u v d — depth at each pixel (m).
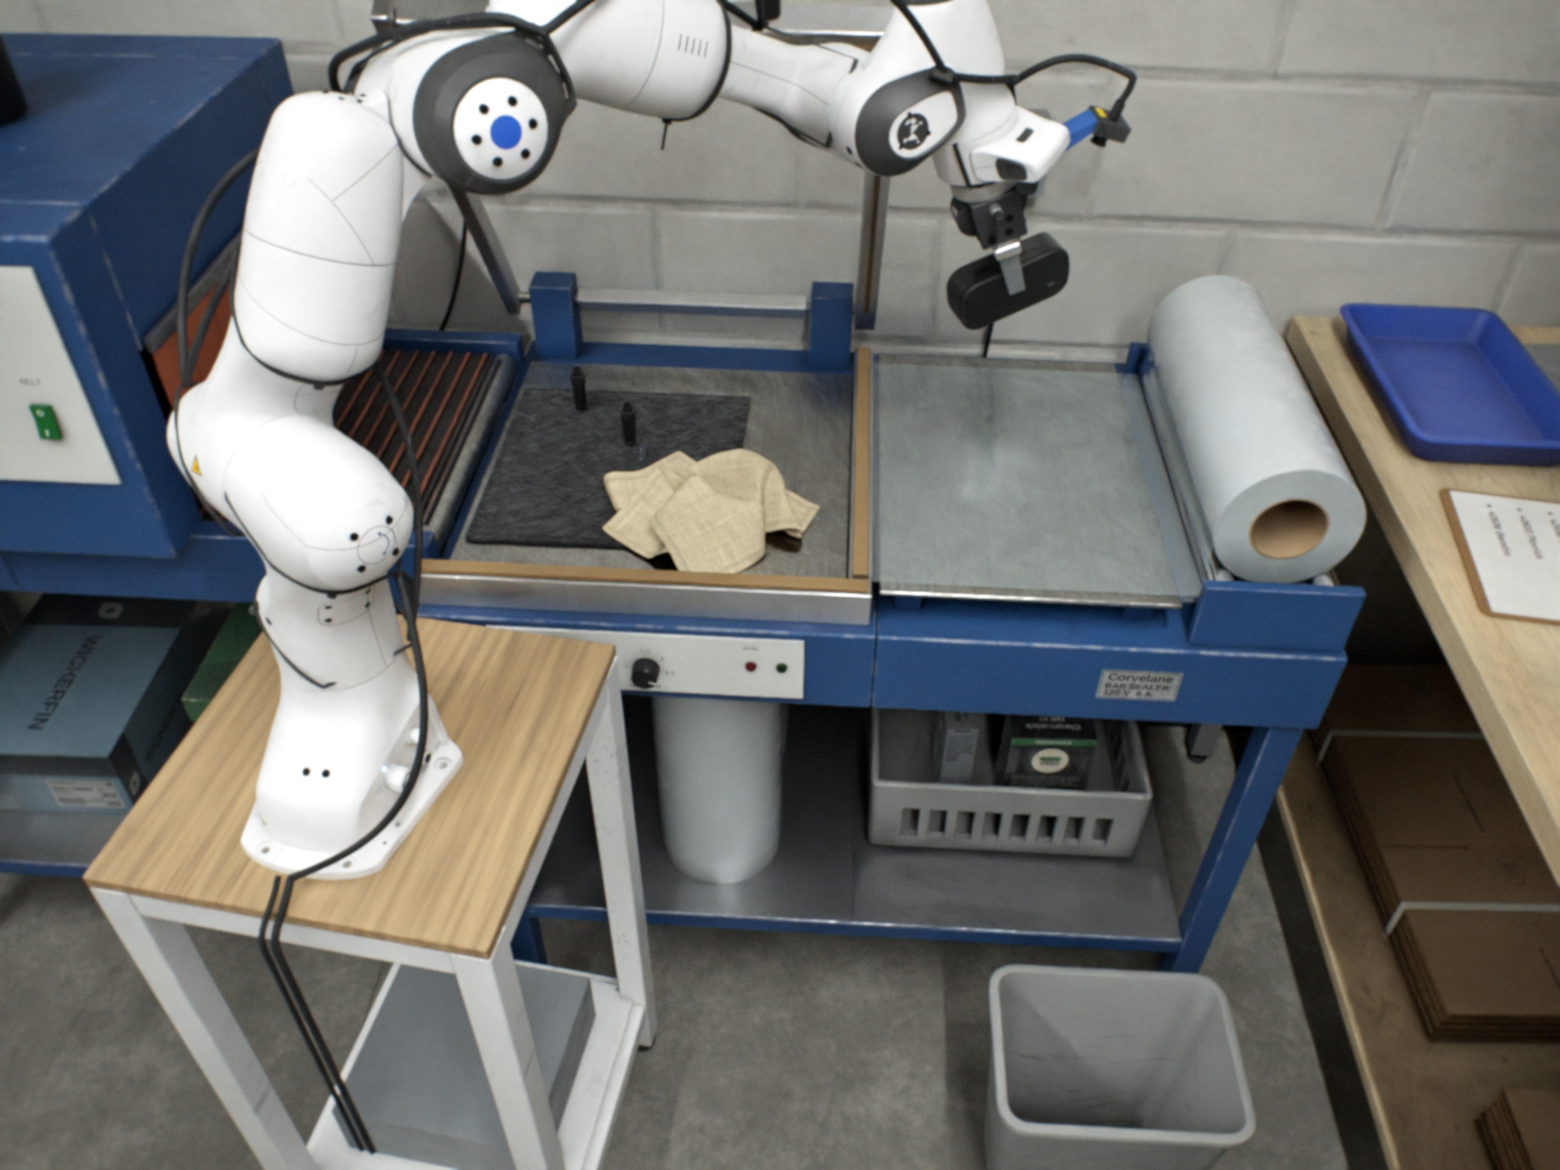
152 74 1.447
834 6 1.201
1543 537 1.363
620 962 1.687
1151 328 1.603
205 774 1.186
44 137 1.297
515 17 0.845
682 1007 1.903
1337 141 1.614
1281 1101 1.797
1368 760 1.933
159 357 1.296
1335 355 1.666
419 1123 1.505
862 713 2.052
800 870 1.812
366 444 1.568
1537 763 1.115
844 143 1.098
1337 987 1.726
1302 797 1.977
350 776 1.088
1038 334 1.828
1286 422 1.309
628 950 1.663
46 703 1.857
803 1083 1.812
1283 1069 1.835
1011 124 1.143
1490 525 1.378
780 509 1.464
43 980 1.921
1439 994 1.626
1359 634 2.182
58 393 1.223
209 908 1.087
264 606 1.027
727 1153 1.732
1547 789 1.091
